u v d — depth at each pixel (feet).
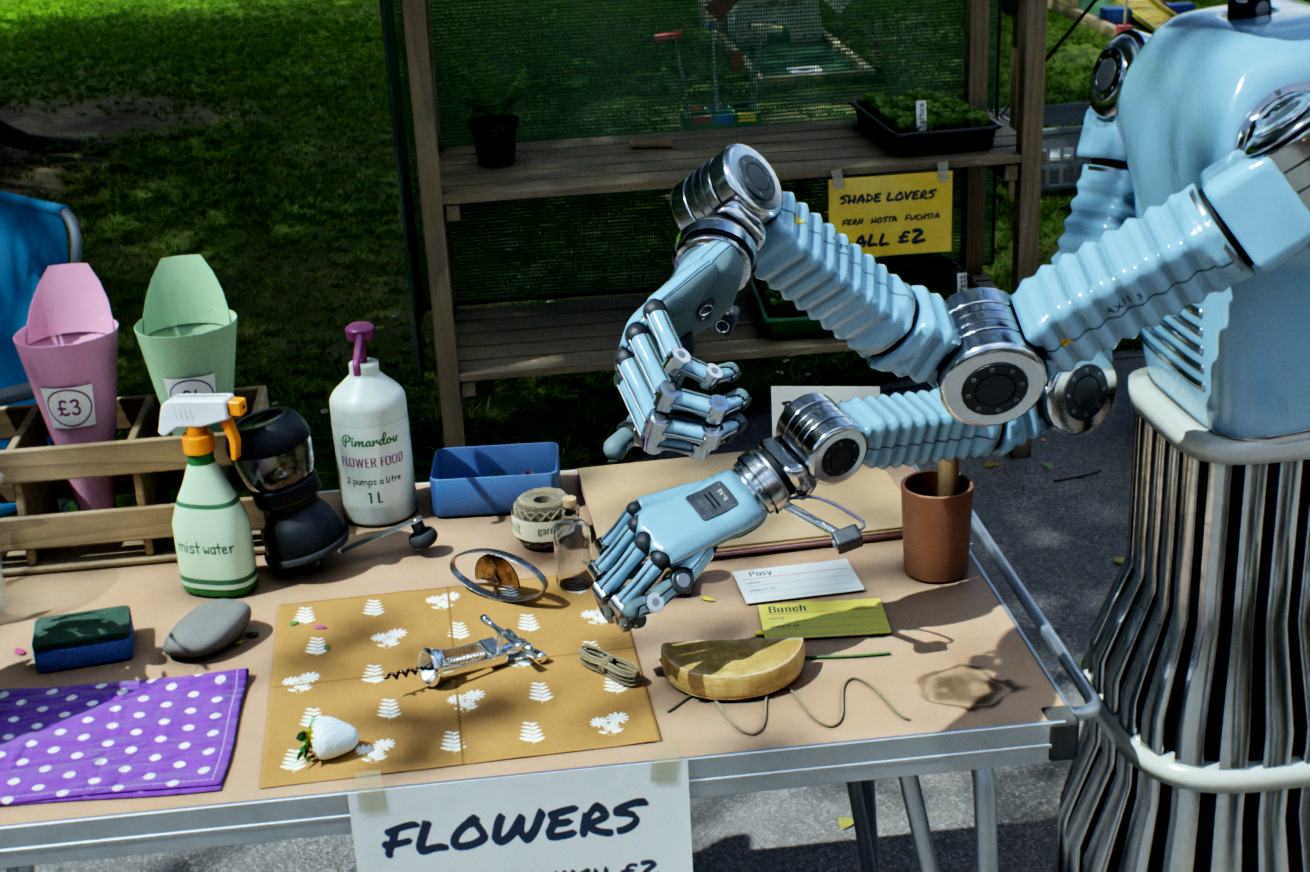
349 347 16.034
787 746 5.282
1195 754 5.712
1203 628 5.662
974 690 5.530
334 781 5.218
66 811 5.136
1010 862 8.531
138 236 19.920
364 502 6.804
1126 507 12.165
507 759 5.285
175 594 6.399
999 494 12.457
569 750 5.308
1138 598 5.970
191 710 5.612
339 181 21.895
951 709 5.433
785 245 4.712
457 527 6.820
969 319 5.039
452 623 6.089
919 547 6.165
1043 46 11.905
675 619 6.051
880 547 6.493
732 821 8.949
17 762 5.373
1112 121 5.885
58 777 5.285
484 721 5.485
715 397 4.143
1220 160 4.907
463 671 5.700
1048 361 5.028
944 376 5.007
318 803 5.156
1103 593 11.024
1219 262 4.801
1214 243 4.777
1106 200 5.879
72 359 6.390
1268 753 5.681
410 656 5.886
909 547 6.204
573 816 5.252
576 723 5.450
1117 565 11.367
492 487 6.848
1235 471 5.516
